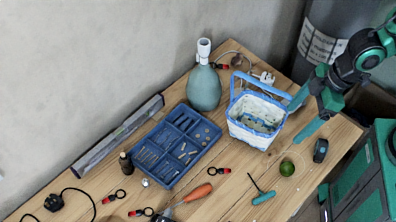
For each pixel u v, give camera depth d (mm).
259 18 1599
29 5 781
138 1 1007
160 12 1101
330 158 1281
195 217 1160
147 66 1215
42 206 1134
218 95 1268
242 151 1264
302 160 1269
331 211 1782
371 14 1652
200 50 1110
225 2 1326
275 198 1207
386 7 1809
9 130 947
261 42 1766
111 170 1199
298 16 1910
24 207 1129
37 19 814
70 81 1001
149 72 1243
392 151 1225
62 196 1152
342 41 1720
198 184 1204
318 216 2025
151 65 1228
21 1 762
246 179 1225
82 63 993
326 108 893
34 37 836
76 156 1227
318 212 2035
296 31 2018
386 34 773
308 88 989
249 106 1271
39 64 891
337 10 1613
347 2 1565
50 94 976
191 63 1409
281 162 1260
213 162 1239
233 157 1253
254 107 1268
